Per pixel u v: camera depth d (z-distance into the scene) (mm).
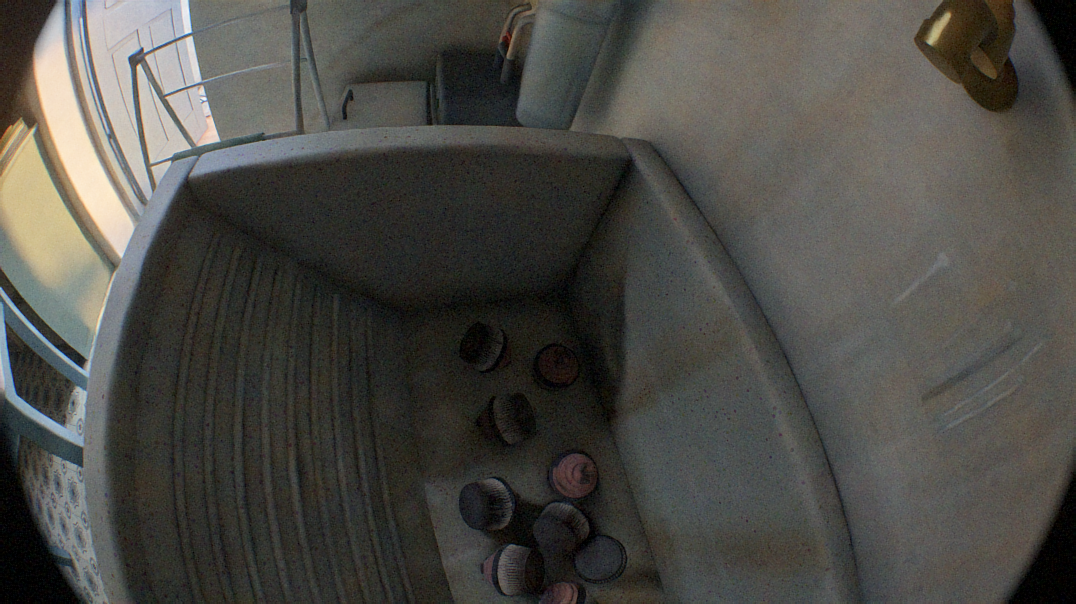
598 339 463
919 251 128
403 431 371
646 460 367
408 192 303
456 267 423
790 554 168
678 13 288
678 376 312
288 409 241
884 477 138
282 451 217
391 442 344
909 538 98
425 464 368
